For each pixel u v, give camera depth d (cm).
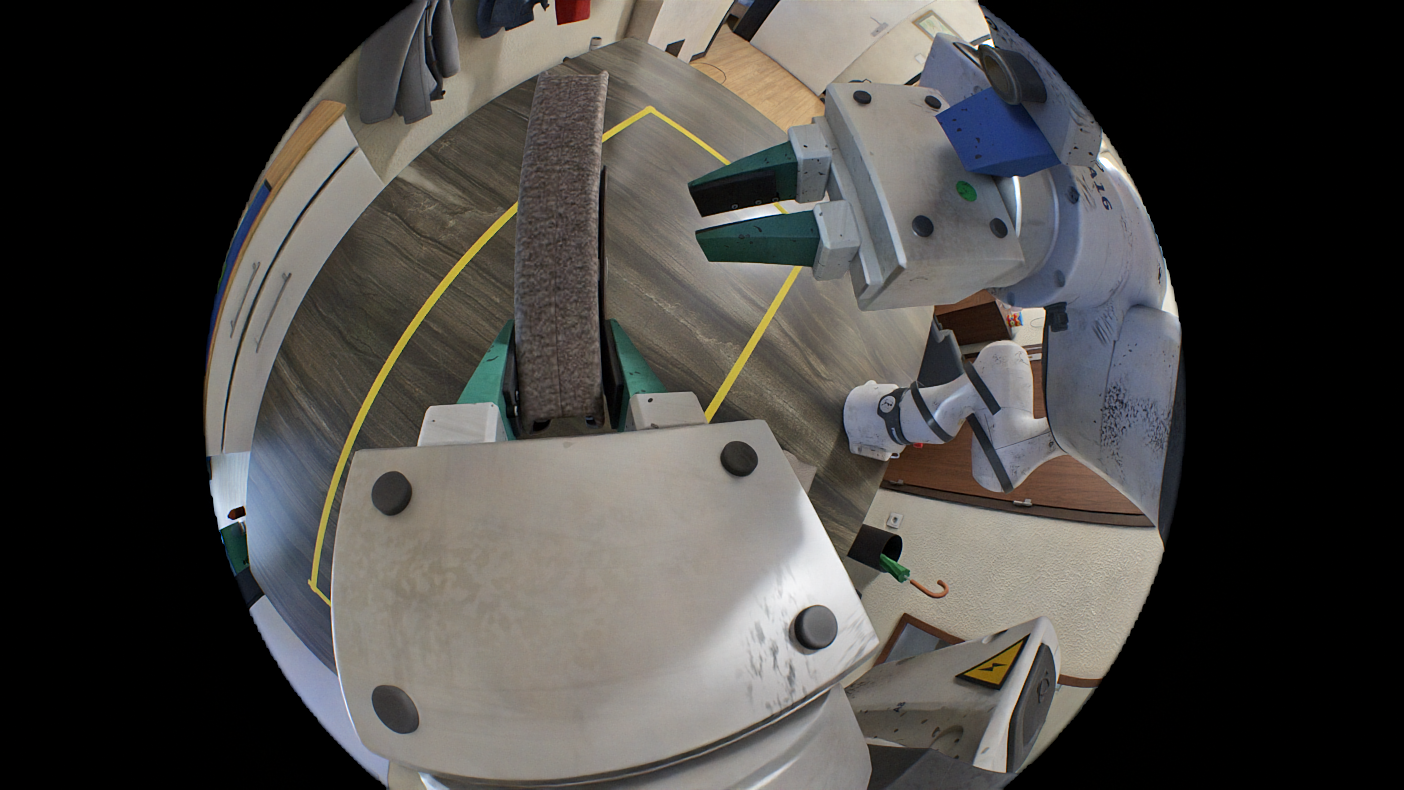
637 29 78.8
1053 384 9.8
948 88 6.1
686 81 54.9
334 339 30.1
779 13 127.4
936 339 95.0
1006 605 70.9
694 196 9.5
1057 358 9.4
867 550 127.1
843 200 7.5
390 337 34.9
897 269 6.8
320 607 23.1
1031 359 109.2
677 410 6.6
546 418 7.6
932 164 5.8
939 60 5.2
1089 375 6.9
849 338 67.3
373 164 42.9
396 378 35.4
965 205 5.6
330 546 27.5
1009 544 85.1
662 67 52.6
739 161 8.6
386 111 28.2
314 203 22.6
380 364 34.2
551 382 7.5
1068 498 66.9
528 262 6.8
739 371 56.3
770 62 177.7
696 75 56.1
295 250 23.9
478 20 26.0
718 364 54.9
